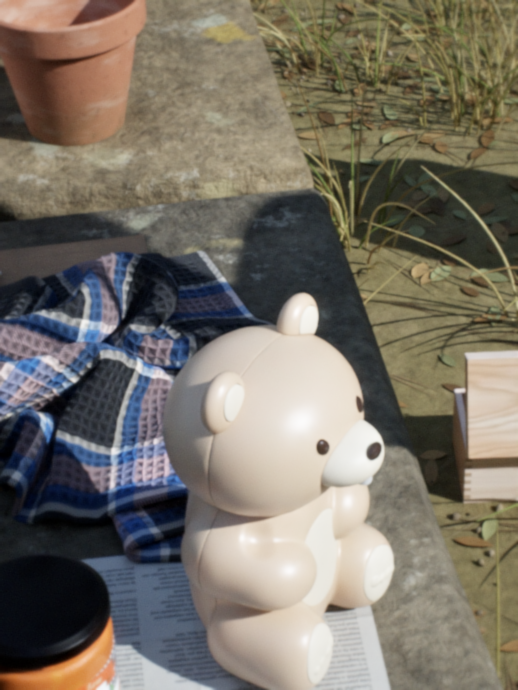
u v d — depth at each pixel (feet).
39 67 3.948
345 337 3.457
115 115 4.116
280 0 9.449
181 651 2.782
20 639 2.455
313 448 2.461
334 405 2.491
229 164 4.023
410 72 9.391
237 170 4.003
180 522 3.003
